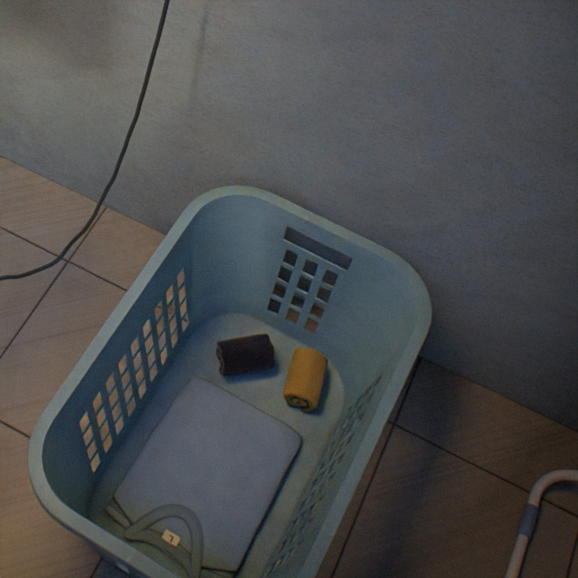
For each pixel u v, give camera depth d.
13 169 1.872
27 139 1.804
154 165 1.665
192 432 1.551
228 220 1.558
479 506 1.517
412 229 1.457
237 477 1.511
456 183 1.348
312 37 1.293
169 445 1.534
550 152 1.231
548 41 1.122
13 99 1.736
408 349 1.375
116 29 1.472
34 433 1.274
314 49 1.306
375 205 1.461
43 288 1.717
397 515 1.502
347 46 1.274
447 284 1.505
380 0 1.198
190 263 1.553
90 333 1.667
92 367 1.343
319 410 1.597
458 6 1.149
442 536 1.486
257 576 1.433
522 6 1.107
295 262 1.659
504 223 1.356
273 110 1.427
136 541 1.455
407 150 1.350
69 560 1.438
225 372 1.592
